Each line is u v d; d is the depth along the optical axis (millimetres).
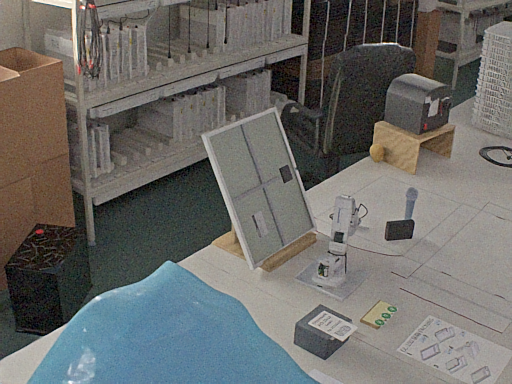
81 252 3022
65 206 3366
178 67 3719
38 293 2780
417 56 6031
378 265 2180
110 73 3398
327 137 3488
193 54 3834
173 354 1445
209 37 3994
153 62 3644
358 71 3299
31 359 1699
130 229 3724
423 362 1752
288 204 2269
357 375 1706
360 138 3586
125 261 3435
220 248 2241
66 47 3267
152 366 1413
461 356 1773
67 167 3293
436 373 1713
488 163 2958
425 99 2702
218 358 1463
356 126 3537
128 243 3592
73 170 3523
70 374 1402
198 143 3998
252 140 2192
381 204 2555
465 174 2839
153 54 3787
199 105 4013
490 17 6798
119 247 3552
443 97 2795
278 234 2215
